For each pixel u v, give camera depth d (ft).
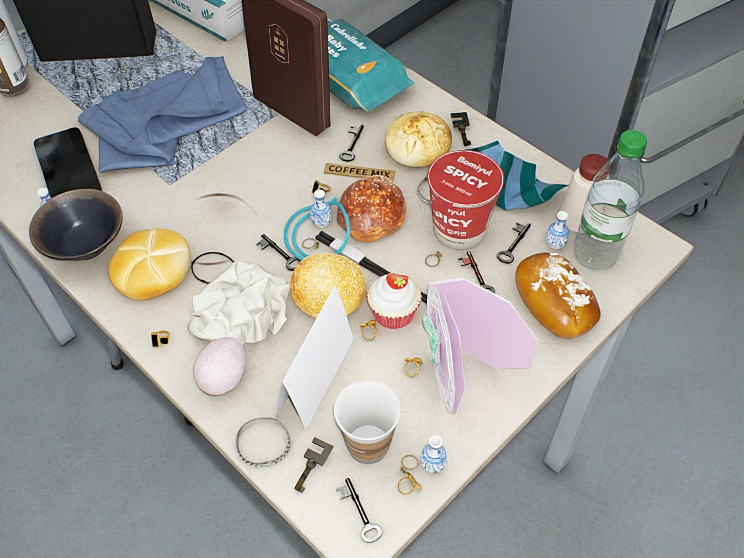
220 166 4.063
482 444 3.167
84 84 4.436
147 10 4.504
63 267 3.706
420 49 8.255
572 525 5.372
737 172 7.199
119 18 4.359
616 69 4.965
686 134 5.615
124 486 5.577
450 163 3.563
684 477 5.554
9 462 5.693
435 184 3.492
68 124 4.257
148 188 3.983
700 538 5.309
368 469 3.113
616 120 5.173
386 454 3.148
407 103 4.313
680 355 6.116
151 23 4.583
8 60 4.213
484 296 3.047
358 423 3.180
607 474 5.575
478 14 8.577
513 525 5.378
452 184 3.491
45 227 3.680
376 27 7.980
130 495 5.538
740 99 5.695
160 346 3.451
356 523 2.991
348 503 3.036
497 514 5.423
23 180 4.027
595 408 5.869
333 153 4.104
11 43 4.197
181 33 4.688
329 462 3.133
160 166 4.065
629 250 3.714
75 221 3.774
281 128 4.216
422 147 3.921
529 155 4.076
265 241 3.751
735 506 5.430
